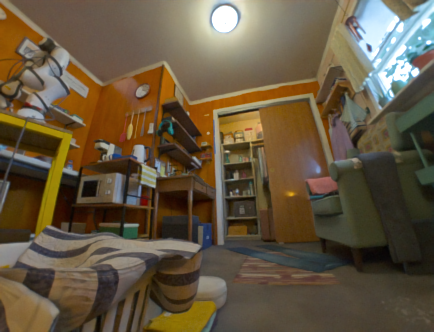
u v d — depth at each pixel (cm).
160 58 213.6
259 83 261.0
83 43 181.6
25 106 73.4
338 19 156.8
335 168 91.1
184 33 182.7
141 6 151.1
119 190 131.0
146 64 221.2
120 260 14.2
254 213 264.6
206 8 157.1
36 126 66.9
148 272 23.3
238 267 107.9
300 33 180.4
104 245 25.9
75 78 203.6
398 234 67.9
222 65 228.1
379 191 77.7
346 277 71.9
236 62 223.4
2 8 128.4
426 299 44.9
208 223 210.8
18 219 131.9
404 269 69.2
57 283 8.9
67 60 96.4
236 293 67.7
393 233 69.1
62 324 9.5
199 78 250.1
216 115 277.5
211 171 249.0
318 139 220.3
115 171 158.6
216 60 220.1
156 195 161.6
